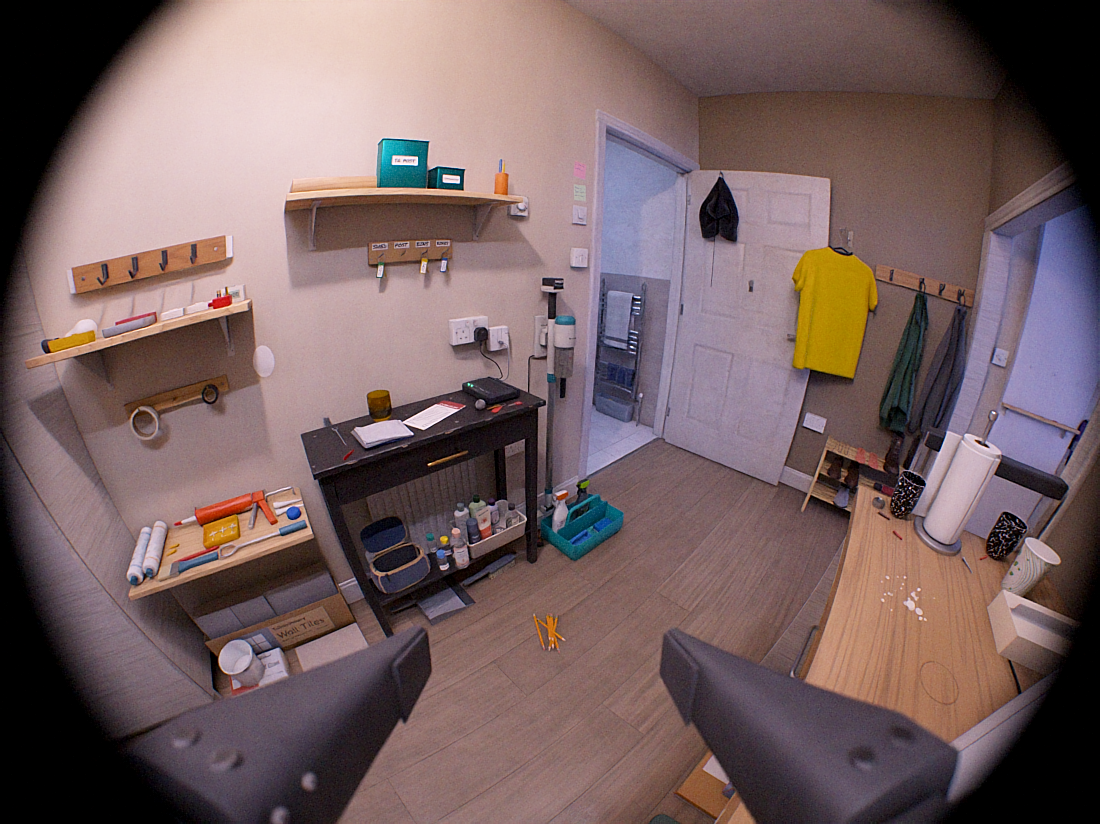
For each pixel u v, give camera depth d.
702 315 2.271
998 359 0.960
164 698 0.441
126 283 0.450
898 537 0.508
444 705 0.892
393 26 0.655
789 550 1.593
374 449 0.915
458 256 1.191
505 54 0.953
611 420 3.084
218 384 0.724
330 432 0.984
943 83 0.681
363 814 0.476
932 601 0.343
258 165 0.616
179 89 0.359
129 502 0.546
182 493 0.687
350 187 0.739
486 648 1.142
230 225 0.628
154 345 0.556
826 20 0.694
